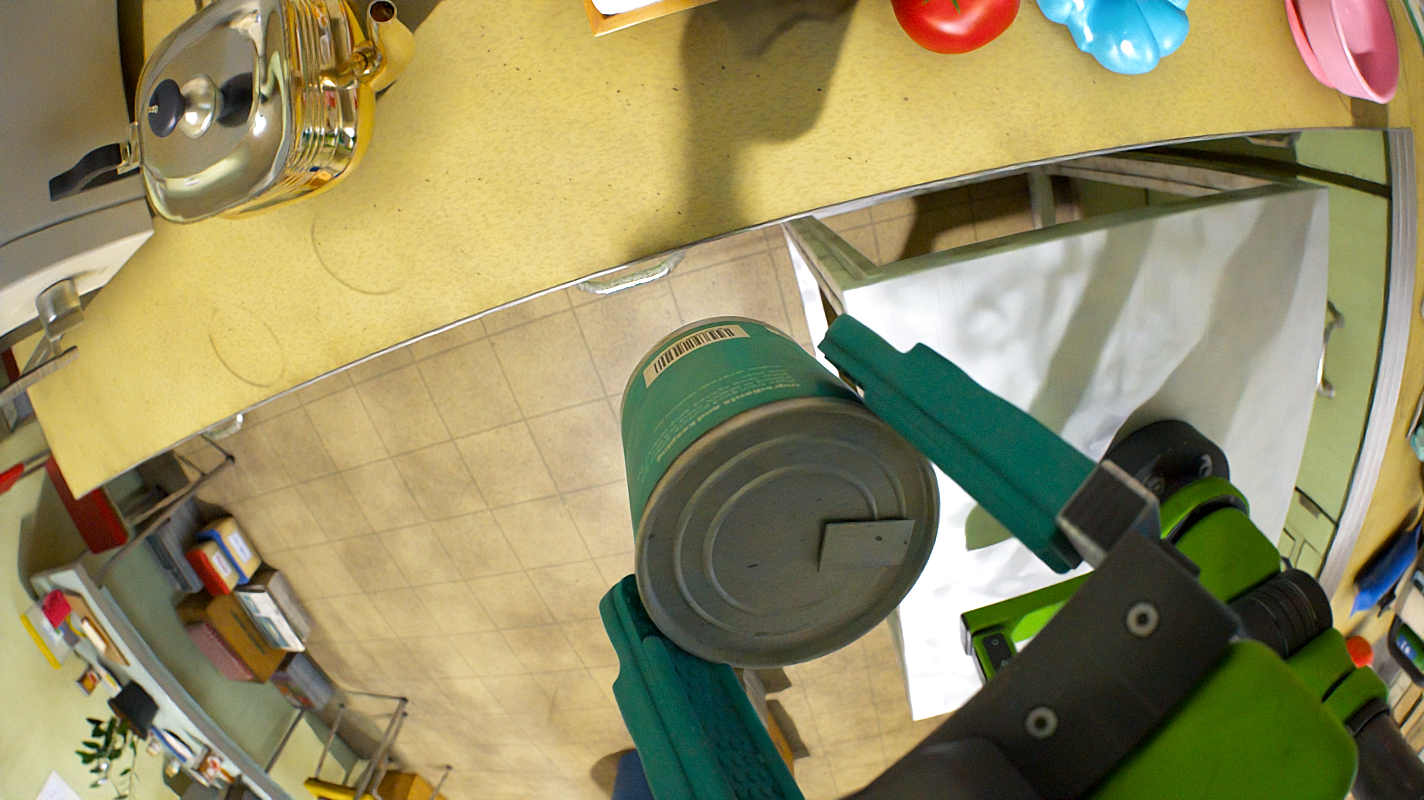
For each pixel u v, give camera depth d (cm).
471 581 161.2
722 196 28.9
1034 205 99.5
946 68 25.4
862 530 13.0
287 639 165.1
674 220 29.5
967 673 58.4
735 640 13.8
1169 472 41.2
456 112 27.0
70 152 18.7
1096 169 74.5
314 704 186.1
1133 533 5.8
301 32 17.2
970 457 8.9
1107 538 6.6
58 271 19.4
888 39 25.0
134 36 22.2
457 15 24.7
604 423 136.3
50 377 35.3
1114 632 5.5
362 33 20.6
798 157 27.9
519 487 145.2
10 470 71.6
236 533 156.8
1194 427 44.2
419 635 174.7
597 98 26.8
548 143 27.8
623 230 29.8
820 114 26.9
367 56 20.1
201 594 156.8
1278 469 46.1
